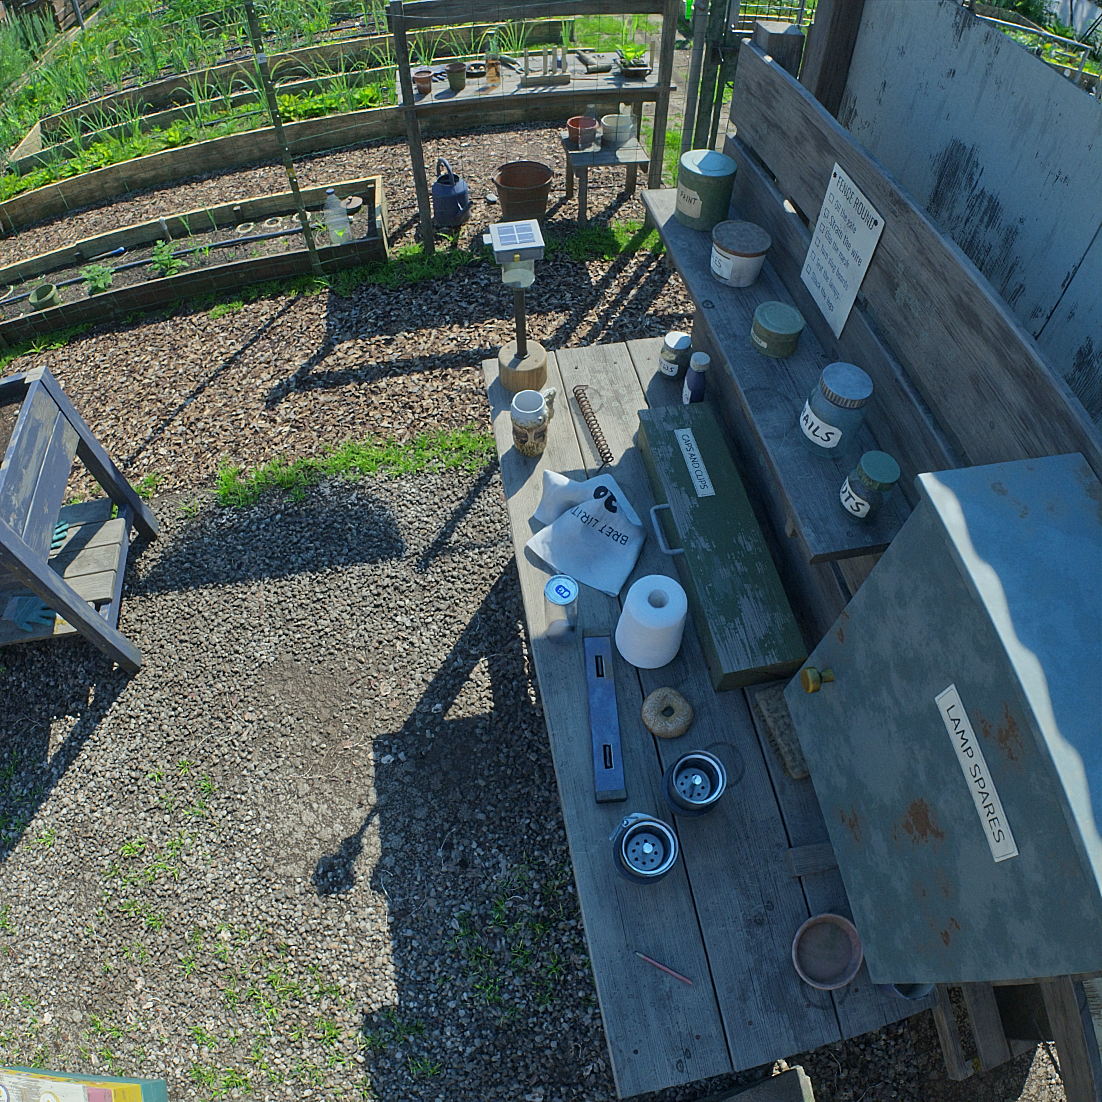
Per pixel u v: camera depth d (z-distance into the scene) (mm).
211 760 1920
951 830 557
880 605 648
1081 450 566
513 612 2188
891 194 776
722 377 1493
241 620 2158
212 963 1615
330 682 2062
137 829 1804
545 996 1607
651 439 1379
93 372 2806
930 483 540
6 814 1781
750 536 1259
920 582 574
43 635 1868
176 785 1881
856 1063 1492
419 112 2632
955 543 509
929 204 1100
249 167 3773
